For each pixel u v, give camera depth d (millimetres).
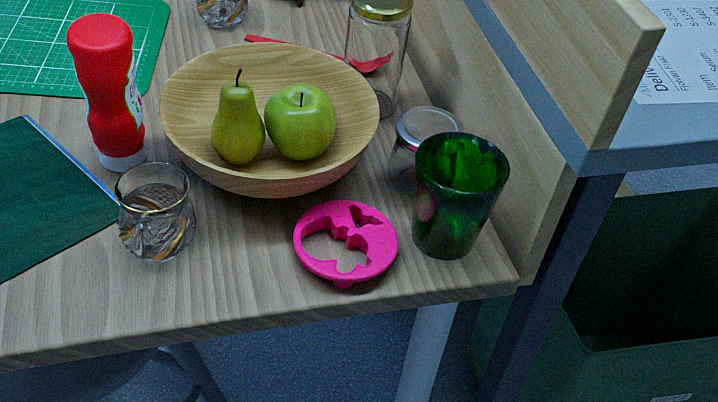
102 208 700
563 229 684
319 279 662
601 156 583
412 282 669
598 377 1078
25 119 782
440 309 748
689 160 611
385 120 839
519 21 665
